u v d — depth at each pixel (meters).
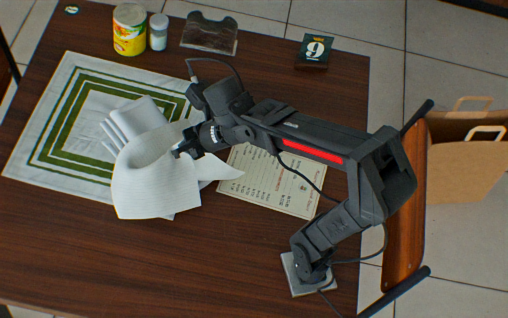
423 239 1.277
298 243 1.172
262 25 2.706
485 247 2.270
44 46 1.498
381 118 2.524
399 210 1.422
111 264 1.228
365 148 0.905
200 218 1.311
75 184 1.309
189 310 1.202
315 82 1.559
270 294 1.244
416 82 2.662
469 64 2.775
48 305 1.163
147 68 1.505
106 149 1.366
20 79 1.584
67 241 1.239
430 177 2.167
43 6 2.589
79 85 1.448
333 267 1.296
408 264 1.289
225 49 1.555
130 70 1.494
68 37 1.523
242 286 1.244
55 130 1.373
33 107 1.398
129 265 1.232
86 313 1.167
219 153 1.405
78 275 1.205
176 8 2.688
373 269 2.157
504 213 2.365
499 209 2.371
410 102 2.595
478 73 2.753
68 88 1.439
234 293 1.234
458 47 2.824
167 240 1.274
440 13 2.933
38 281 1.185
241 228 1.313
